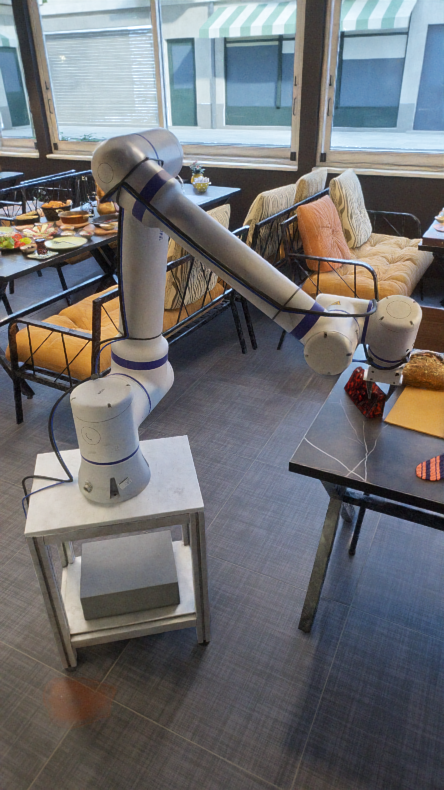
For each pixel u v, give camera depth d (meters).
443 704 1.534
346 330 1.094
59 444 2.652
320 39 3.942
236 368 3.285
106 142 1.075
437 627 1.743
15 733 1.493
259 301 1.110
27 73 5.140
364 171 4.198
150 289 1.343
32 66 5.082
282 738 1.466
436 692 1.563
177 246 2.606
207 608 1.612
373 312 1.114
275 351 3.471
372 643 1.700
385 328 1.163
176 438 1.668
